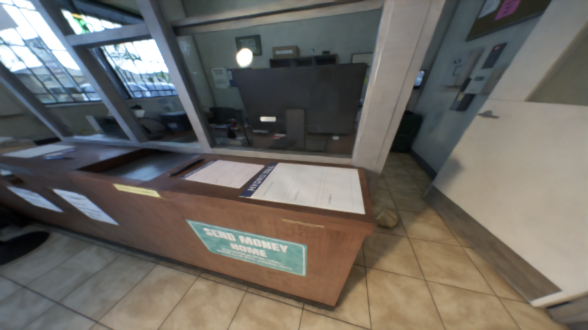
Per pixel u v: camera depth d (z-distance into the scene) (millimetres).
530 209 794
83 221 965
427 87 2259
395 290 860
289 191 390
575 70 811
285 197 369
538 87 790
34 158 646
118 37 446
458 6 1825
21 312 821
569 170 678
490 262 961
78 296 878
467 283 880
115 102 616
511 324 728
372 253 1051
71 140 842
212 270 904
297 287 711
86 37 470
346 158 500
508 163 886
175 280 937
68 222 1091
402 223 1268
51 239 1227
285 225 425
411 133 2346
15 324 778
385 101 374
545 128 750
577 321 691
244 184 427
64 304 846
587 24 649
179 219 579
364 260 1011
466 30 1640
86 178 493
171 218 592
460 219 1157
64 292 897
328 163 527
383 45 317
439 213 1353
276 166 514
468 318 750
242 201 363
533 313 759
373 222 297
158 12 396
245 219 459
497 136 941
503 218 903
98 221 878
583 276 638
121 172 601
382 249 1074
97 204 707
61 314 808
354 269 964
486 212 990
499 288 854
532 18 1043
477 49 1398
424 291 852
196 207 489
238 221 476
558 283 701
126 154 670
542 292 747
